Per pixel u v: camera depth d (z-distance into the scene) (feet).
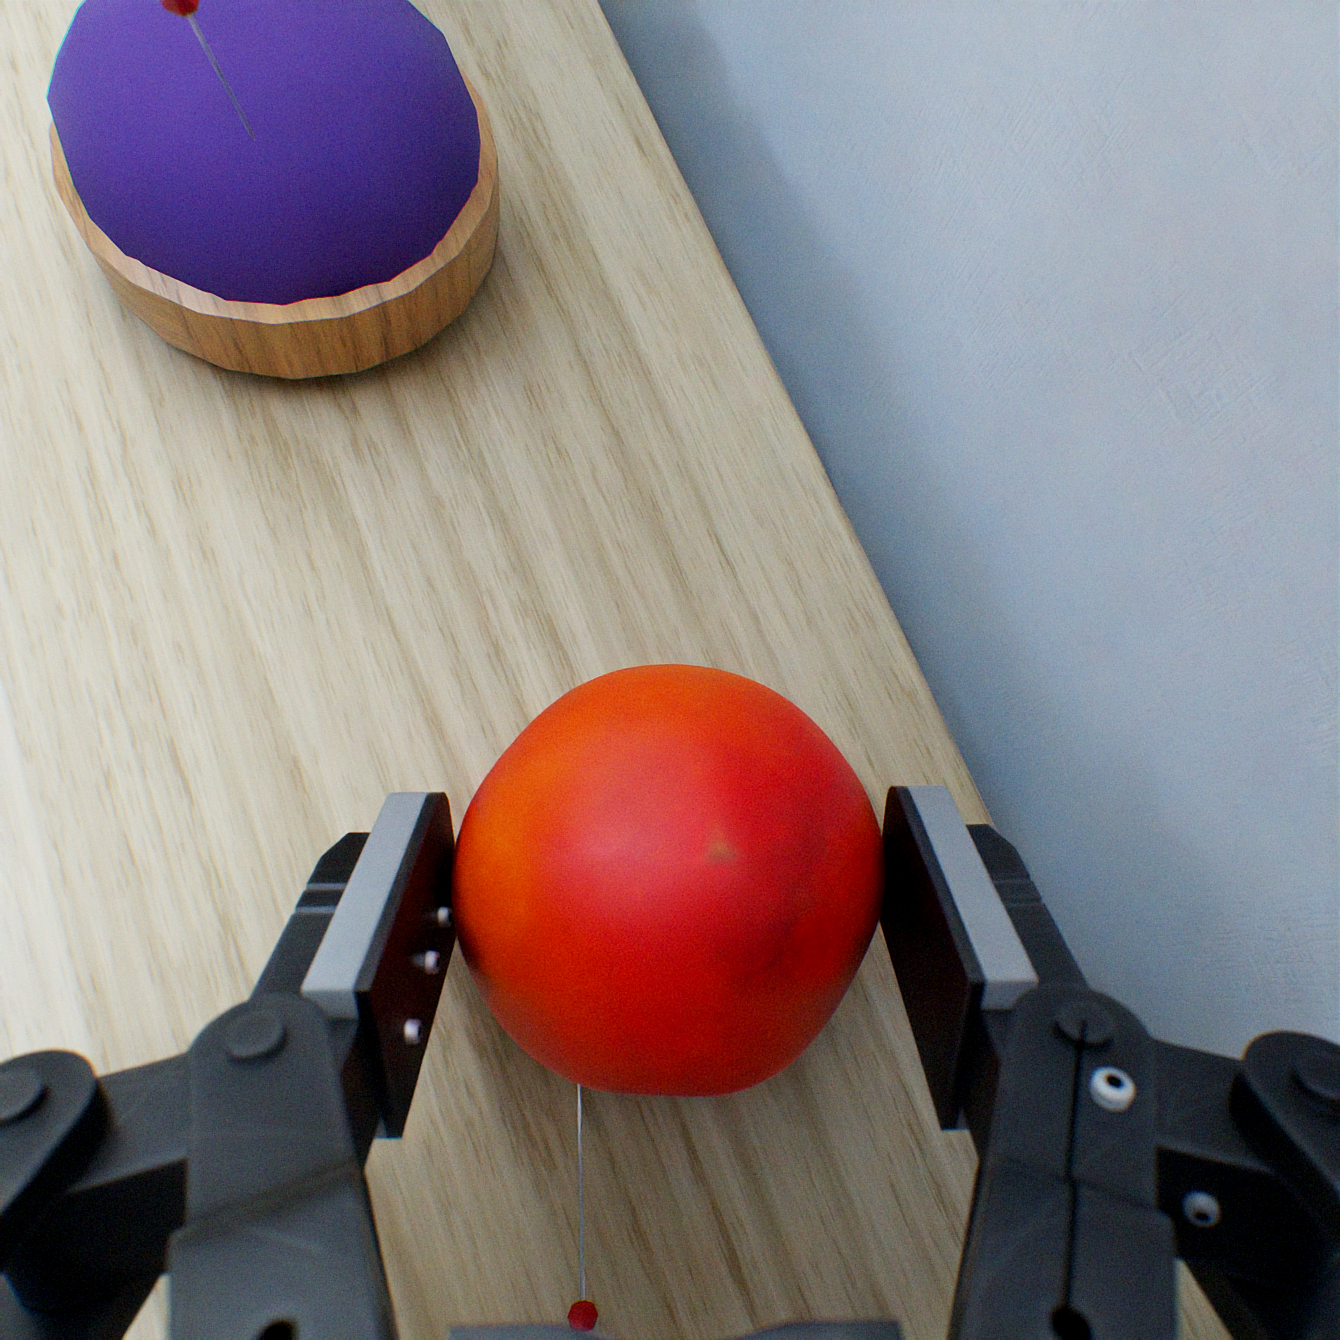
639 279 0.599
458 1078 0.454
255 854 0.469
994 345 0.581
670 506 0.557
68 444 0.515
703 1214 0.453
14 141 0.562
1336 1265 0.279
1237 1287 0.274
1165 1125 0.267
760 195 0.786
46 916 0.448
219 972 0.452
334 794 0.483
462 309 0.547
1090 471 0.541
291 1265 0.202
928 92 0.560
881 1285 0.455
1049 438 0.563
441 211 0.491
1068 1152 0.241
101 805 0.465
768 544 0.559
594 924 0.333
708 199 0.878
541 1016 0.351
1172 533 0.500
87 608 0.491
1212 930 0.571
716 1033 0.338
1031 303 0.540
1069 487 0.561
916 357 0.660
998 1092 0.263
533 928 0.343
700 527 0.556
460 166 0.492
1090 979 0.714
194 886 0.461
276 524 0.519
